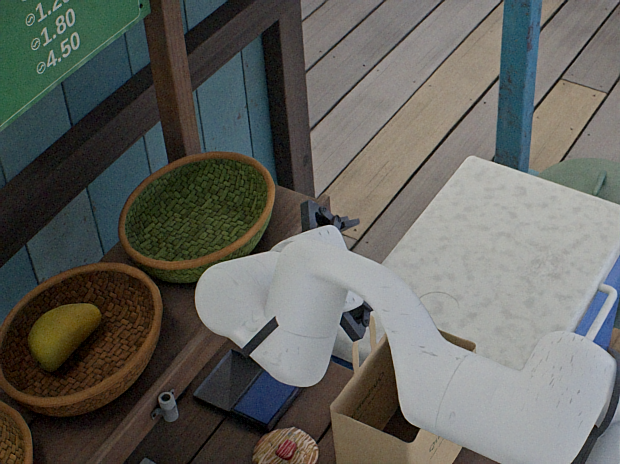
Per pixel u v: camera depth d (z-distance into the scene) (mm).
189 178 1460
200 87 1782
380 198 3204
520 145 3156
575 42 3871
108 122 1514
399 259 2057
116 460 1180
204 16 1720
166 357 1275
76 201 1571
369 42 3784
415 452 1428
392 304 1014
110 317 1305
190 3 1671
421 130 3445
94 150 1504
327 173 3271
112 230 1683
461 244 2097
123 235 1331
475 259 2071
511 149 3176
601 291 2068
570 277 2055
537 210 2181
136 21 1321
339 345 1906
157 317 1239
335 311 1052
